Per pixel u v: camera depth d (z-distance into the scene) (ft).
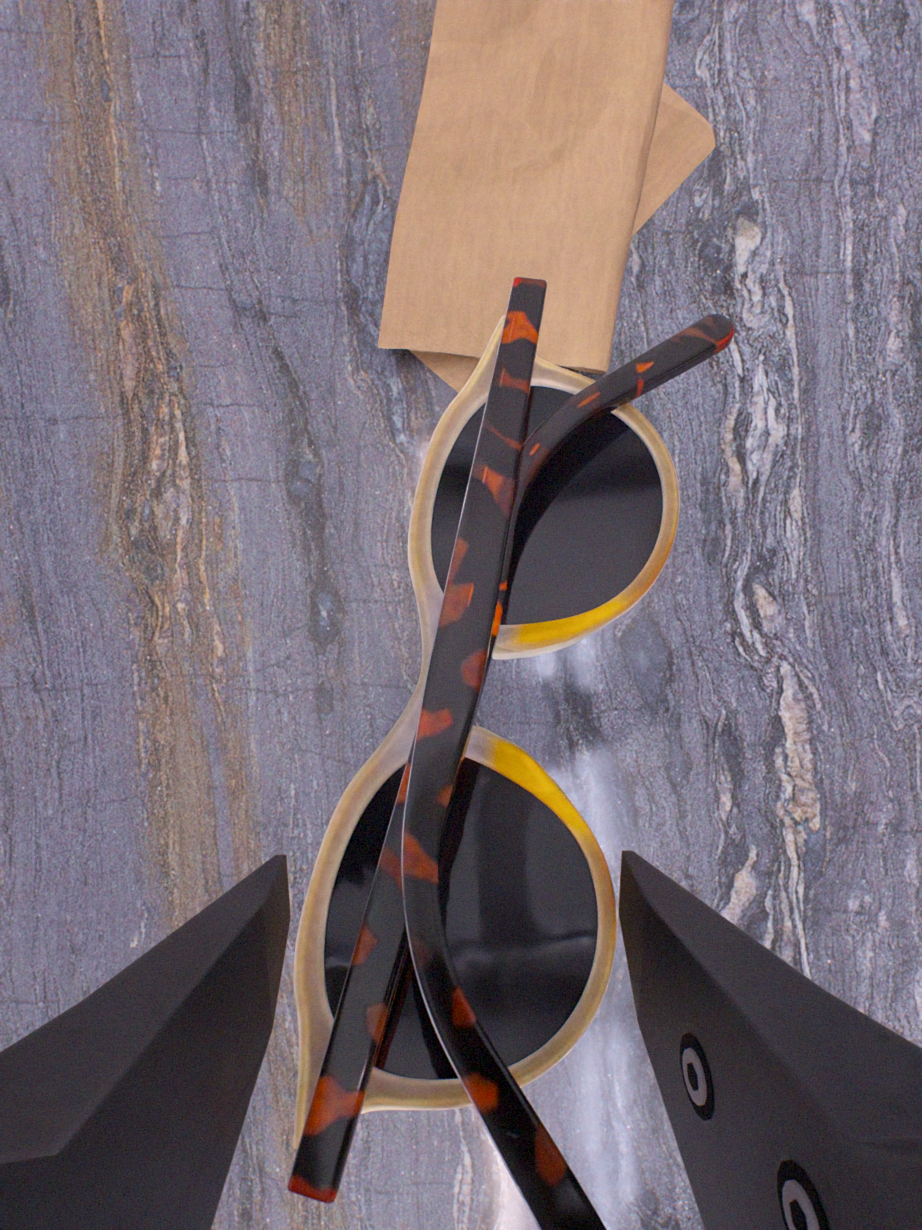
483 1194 1.012
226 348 1.043
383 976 0.364
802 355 1.029
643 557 0.482
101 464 1.042
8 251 1.051
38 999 1.027
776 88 1.038
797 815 1.016
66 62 1.055
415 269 0.990
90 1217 0.225
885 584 1.021
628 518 0.491
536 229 0.973
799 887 1.014
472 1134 1.014
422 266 0.990
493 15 1.012
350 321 1.041
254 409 1.040
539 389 0.511
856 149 1.034
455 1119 1.015
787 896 1.014
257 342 1.042
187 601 1.036
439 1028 0.326
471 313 0.984
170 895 1.027
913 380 1.026
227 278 1.045
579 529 0.493
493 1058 0.321
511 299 0.489
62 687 1.036
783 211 1.034
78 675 1.036
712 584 1.025
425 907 0.345
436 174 1.000
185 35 1.053
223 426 1.040
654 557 0.478
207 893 1.027
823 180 1.034
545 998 0.399
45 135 1.053
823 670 1.020
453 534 0.494
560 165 0.967
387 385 1.038
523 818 0.437
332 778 1.027
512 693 1.026
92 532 1.040
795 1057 0.245
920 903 1.011
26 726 1.036
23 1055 0.248
